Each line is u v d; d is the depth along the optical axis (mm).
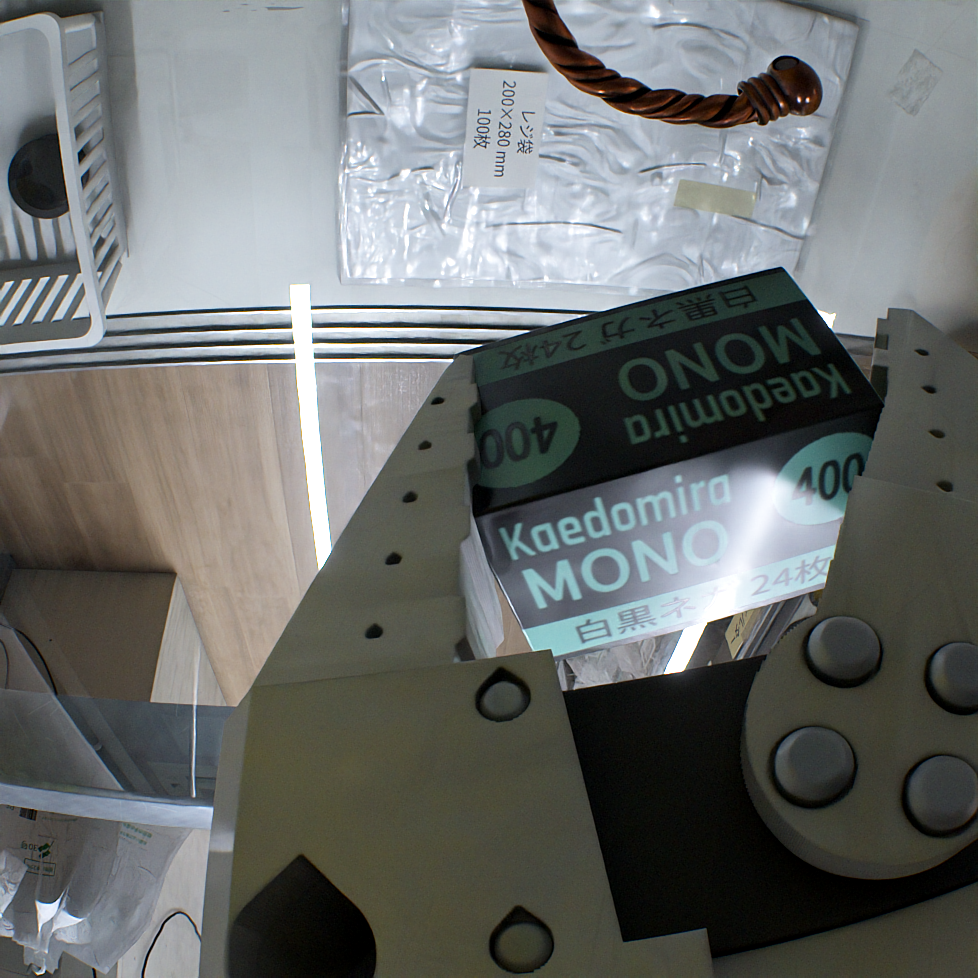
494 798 53
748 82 84
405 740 58
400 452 97
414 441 98
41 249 392
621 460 91
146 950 1057
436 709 60
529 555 99
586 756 59
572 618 109
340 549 85
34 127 334
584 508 93
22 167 344
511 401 105
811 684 51
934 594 54
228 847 54
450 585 78
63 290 383
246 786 57
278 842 53
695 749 57
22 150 330
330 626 76
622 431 95
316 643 75
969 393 85
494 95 354
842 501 97
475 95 353
